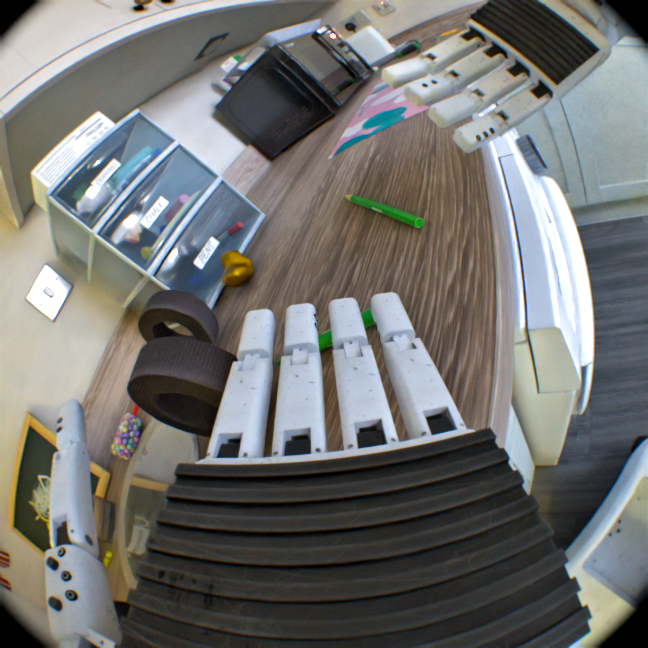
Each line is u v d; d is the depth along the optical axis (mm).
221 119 712
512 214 216
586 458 539
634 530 204
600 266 760
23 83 108
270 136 716
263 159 790
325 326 194
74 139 249
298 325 128
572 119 522
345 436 78
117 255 291
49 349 391
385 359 115
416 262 168
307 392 94
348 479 54
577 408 419
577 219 875
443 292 143
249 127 699
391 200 224
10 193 233
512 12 70
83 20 132
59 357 406
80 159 238
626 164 499
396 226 201
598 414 576
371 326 166
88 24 143
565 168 695
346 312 131
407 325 119
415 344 108
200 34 407
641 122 315
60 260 417
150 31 242
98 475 352
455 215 165
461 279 139
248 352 120
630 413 480
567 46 62
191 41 411
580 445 577
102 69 242
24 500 255
